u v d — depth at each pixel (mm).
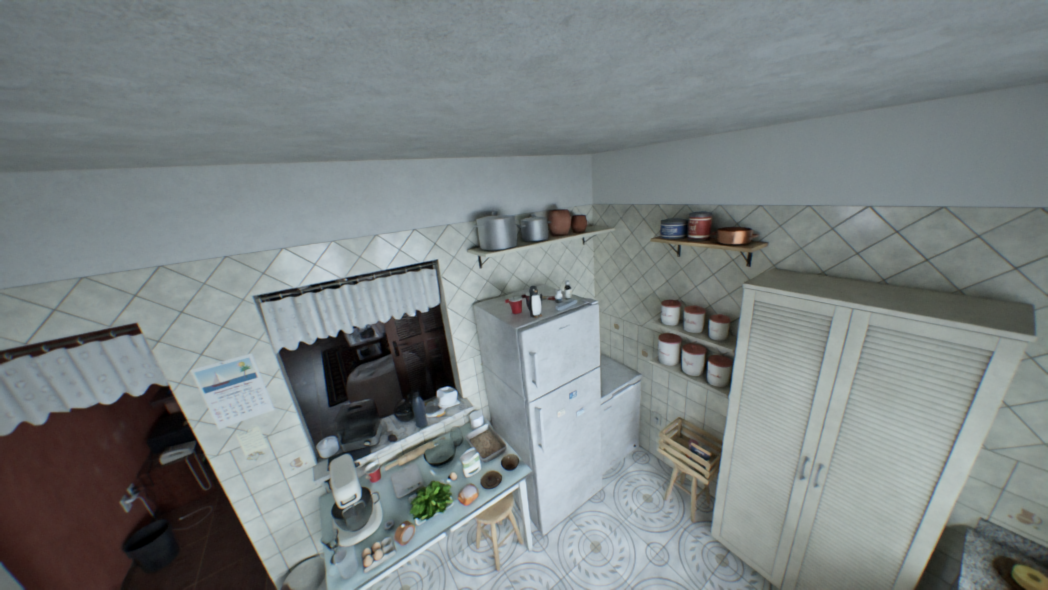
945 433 1237
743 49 574
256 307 1699
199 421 1662
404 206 2016
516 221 2506
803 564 1809
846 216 1587
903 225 1441
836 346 1442
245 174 1564
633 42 507
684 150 2148
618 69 630
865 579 1582
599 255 3022
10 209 1205
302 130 935
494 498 1988
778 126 1716
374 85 607
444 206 2160
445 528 1819
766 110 1245
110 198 1339
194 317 1567
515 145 1728
